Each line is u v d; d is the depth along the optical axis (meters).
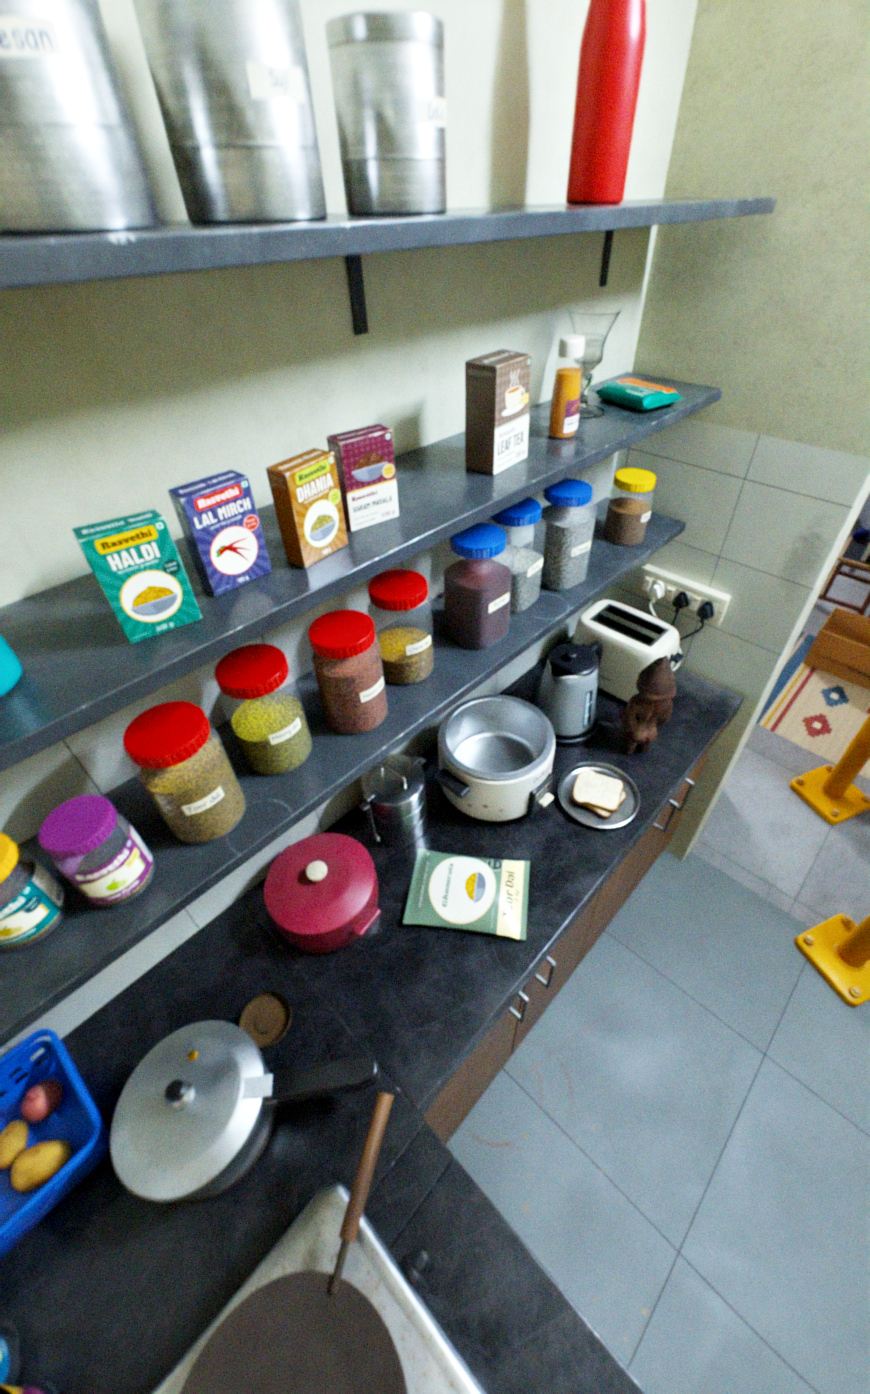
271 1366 0.593
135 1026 0.952
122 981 0.990
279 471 0.574
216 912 1.097
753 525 1.309
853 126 0.895
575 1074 1.592
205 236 0.389
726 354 1.171
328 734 0.871
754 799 2.294
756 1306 1.261
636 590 1.590
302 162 0.456
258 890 1.136
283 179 0.451
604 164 0.748
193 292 0.598
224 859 0.711
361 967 1.021
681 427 1.309
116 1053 0.922
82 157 0.356
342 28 0.481
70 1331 0.697
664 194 1.107
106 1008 0.973
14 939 0.611
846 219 0.952
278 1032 0.942
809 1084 1.567
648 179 1.057
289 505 0.595
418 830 1.199
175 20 0.387
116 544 0.485
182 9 0.383
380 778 1.144
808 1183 1.414
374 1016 0.959
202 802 0.679
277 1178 0.803
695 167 1.054
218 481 0.557
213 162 0.435
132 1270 0.738
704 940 1.870
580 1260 1.318
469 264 0.844
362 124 0.516
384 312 0.776
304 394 0.745
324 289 0.700
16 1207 0.782
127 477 0.632
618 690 1.508
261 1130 0.801
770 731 2.575
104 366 0.570
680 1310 1.258
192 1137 0.729
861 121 0.886
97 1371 0.671
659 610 1.608
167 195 0.546
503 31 0.720
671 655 1.430
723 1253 1.324
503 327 0.955
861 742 2.046
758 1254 1.322
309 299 0.692
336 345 0.746
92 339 0.553
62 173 0.353
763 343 1.118
